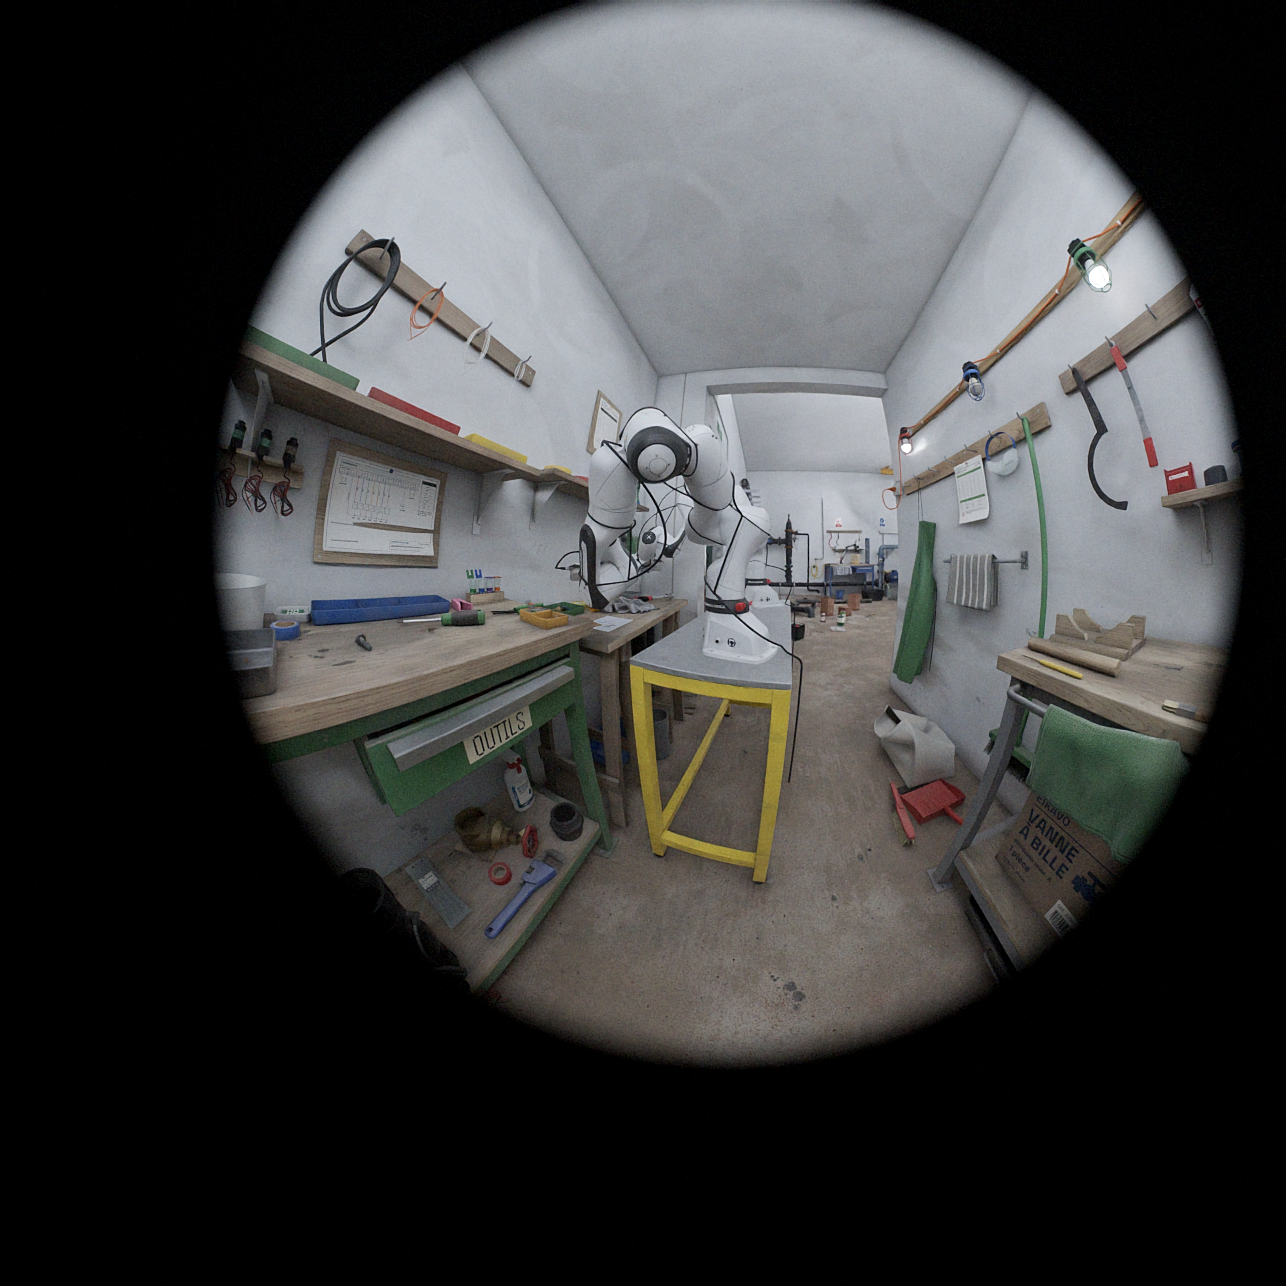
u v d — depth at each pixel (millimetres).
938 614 1149
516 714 313
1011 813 282
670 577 1771
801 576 6524
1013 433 611
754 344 1611
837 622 3497
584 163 380
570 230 666
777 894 327
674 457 424
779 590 6295
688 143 384
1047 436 461
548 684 381
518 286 552
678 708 1329
